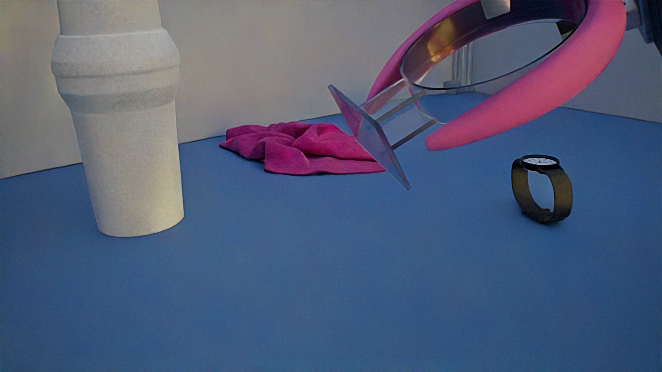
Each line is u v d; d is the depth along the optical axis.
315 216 0.588
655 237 0.512
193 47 0.862
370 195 0.641
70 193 0.682
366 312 0.411
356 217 0.581
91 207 0.634
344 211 0.598
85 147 0.529
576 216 0.564
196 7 0.848
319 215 0.590
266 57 0.941
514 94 0.302
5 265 0.501
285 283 0.456
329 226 0.562
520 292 0.430
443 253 0.497
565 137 0.850
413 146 0.829
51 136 0.772
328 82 1.030
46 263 0.503
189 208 0.621
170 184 0.561
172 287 0.455
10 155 0.747
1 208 0.640
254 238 0.540
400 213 0.588
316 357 0.363
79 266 0.495
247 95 0.938
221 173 0.737
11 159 0.749
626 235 0.518
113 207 0.542
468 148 0.810
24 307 0.431
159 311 0.421
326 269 0.476
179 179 0.581
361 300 0.427
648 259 0.472
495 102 0.305
